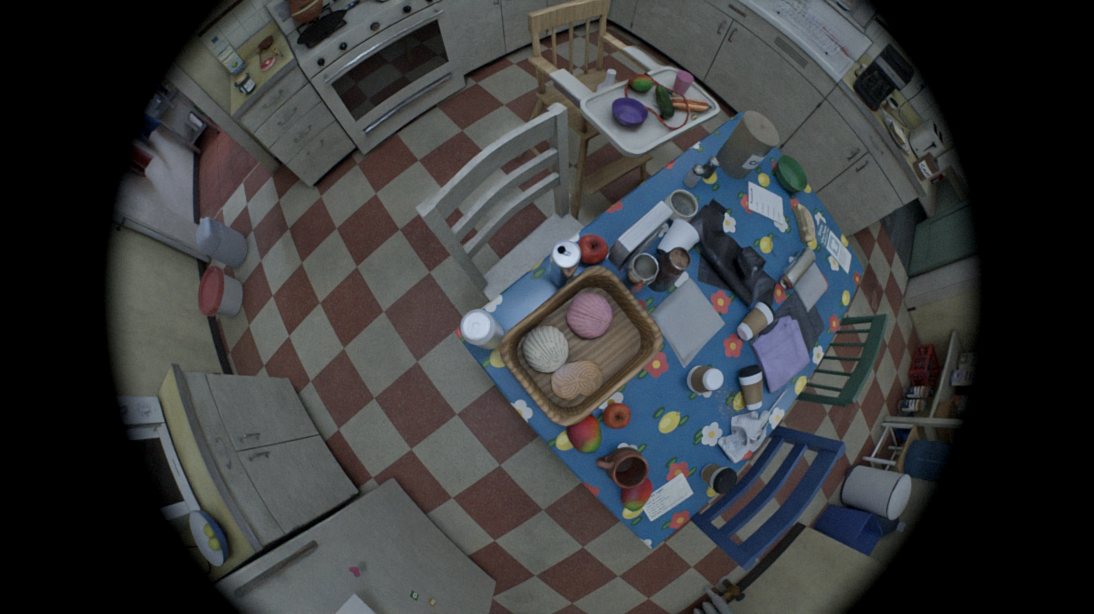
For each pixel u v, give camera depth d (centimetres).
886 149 89.1
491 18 145.5
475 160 66.7
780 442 76.5
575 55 193.3
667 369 75.8
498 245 162.7
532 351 71.9
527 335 77.0
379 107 147.5
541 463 141.7
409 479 138.6
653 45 185.3
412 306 156.4
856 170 115.7
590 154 174.0
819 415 142.9
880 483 97.7
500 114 180.2
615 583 125.8
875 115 84.5
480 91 184.9
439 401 147.3
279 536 62.8
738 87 157.3
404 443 142.6
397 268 160.4
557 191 102.4
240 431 80.5
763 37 112.4
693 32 149.5
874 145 93.4
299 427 120.4
